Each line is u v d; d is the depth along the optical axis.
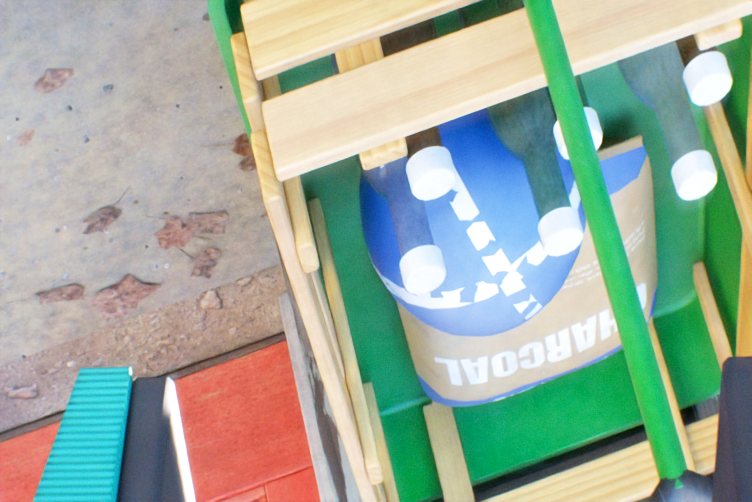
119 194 2.074
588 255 1.778
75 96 1.923
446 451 2.043
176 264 2.210
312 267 1.328
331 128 1.246
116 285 2.204
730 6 1.236
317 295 1.462
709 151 1.837
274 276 2.285
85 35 1.855
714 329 1.955
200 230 2.166
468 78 1.245
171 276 2.227
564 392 2.072
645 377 1.103
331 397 1.492
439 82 1.247
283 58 1.274
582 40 1.243
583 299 1.832
